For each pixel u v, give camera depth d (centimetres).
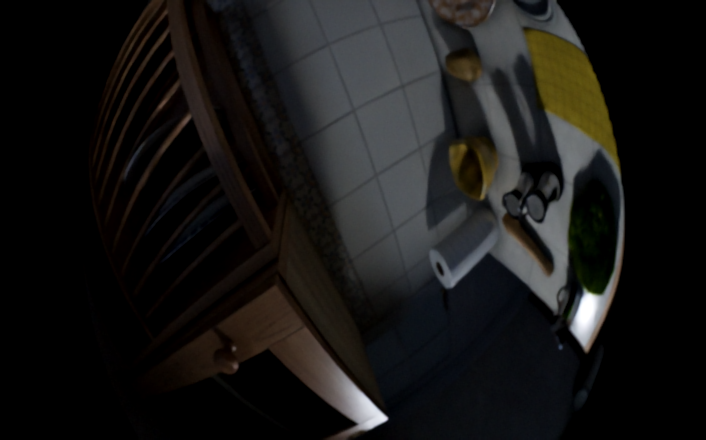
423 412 114.6
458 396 109.5
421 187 55.9
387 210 55.2
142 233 16.6
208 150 17.1
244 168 35.2
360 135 46.7
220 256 30.4
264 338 21.4
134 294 17.9
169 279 30.9
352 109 44.1
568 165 19.3
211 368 20.9
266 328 21.0
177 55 11.7
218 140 17.2
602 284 9.5
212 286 22.0
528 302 121.0
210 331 19.1
